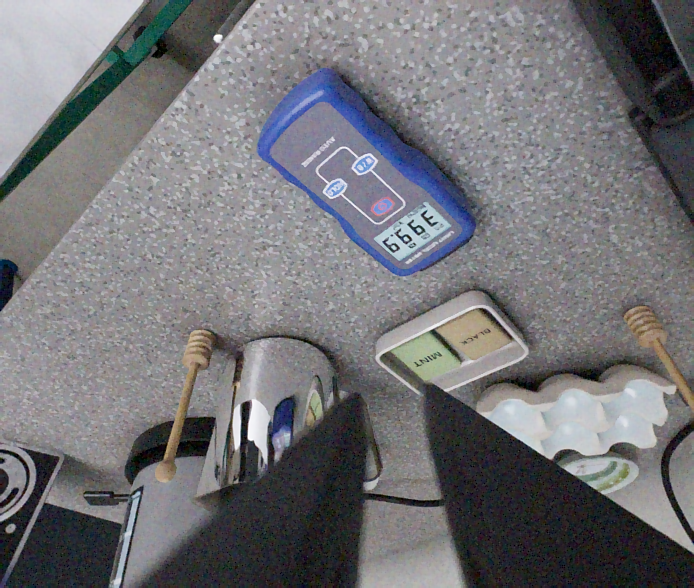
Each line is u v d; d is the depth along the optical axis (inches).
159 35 34.72
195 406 16.90
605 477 20.36
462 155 10.43
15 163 14.57
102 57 12.69
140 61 37.45
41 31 12.02
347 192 9.42
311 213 11.39
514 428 16.29
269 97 9.48
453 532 2.17
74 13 11.76
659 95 9.07
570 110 9.79
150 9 40.84
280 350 13.77
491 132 10.08
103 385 15.94
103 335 14.23
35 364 15.10
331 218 11.51
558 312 13.94
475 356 14.50
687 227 11.91
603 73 9.30
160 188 10.85
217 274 12.66
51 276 12.59
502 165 10.62
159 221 11.46
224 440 12.24
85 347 14.59
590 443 16.72
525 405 14.90
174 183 10.76
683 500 19.86
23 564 39.80
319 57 8.99
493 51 8.98
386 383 16.19
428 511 23.65
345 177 9.19
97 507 22.54
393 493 22.14
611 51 7.96
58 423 17.48
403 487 21.73
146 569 14.38
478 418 2.11
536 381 16.28
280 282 12.90
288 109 8.34
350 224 9.95
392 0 8.37
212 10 40.99
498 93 9.52
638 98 8.50
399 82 9.33
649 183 11.02
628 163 10.65
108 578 43.66
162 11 33.66
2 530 16.42
